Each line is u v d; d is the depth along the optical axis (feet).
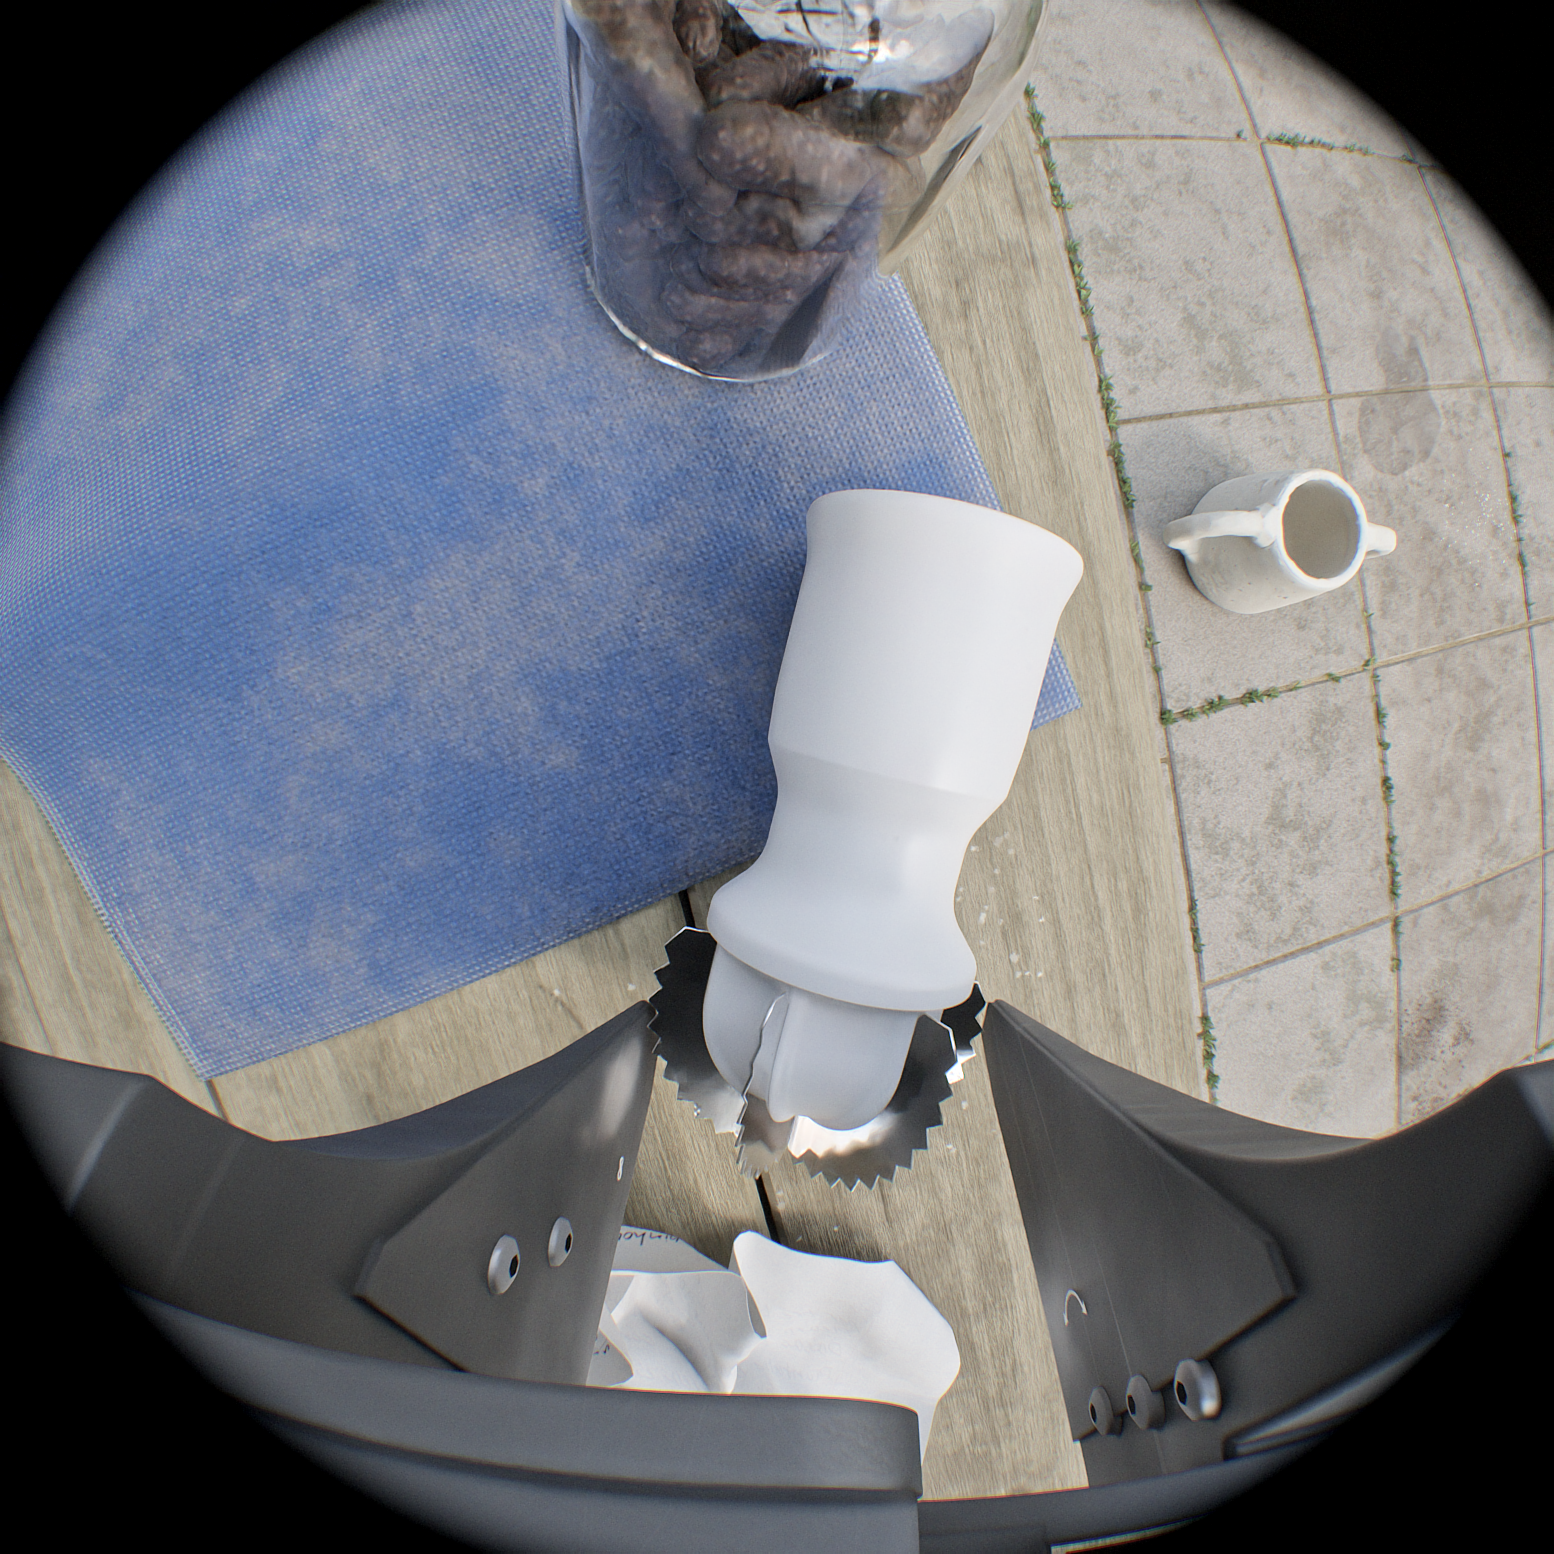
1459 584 3.794
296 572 0.461
